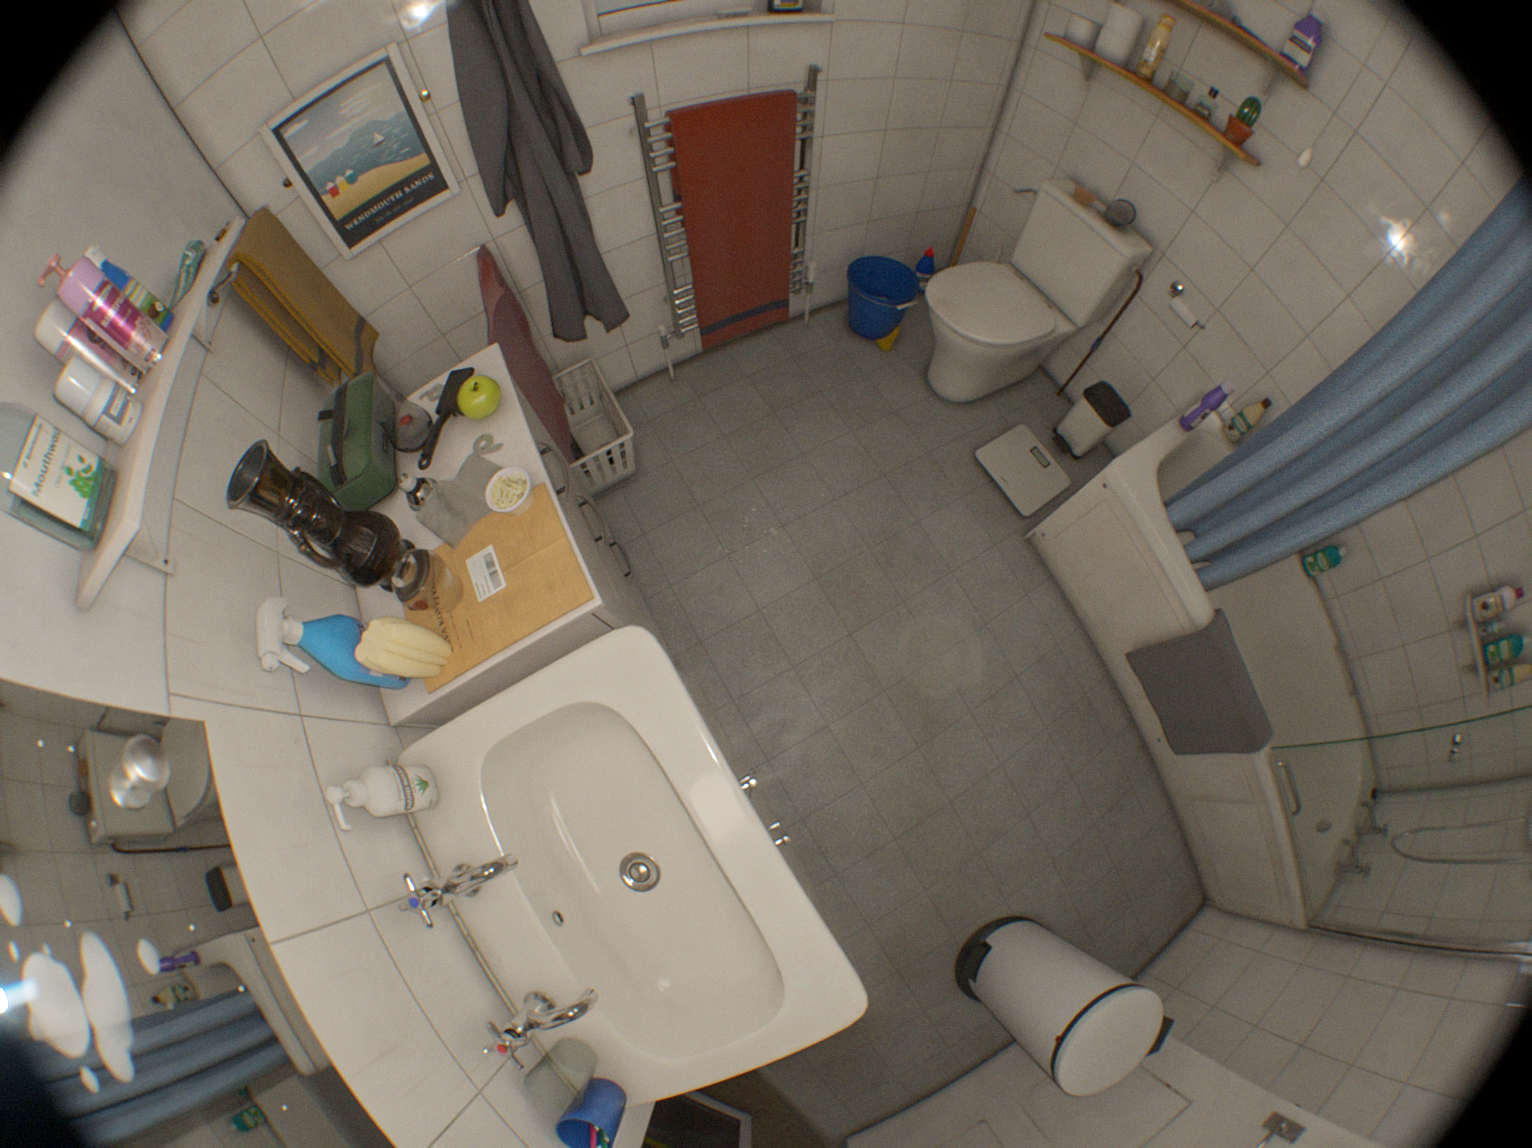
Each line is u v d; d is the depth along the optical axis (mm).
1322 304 571
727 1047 458
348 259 708
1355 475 511
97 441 167
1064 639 1460
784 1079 1067
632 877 651
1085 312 1268
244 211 424
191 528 317
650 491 1603
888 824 1314
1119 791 1312
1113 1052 584
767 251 1316
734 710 1410
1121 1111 541
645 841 667
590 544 901
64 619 118
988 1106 842
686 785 558
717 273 1315
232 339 427
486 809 546
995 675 1432
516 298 1137
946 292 1295
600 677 593
